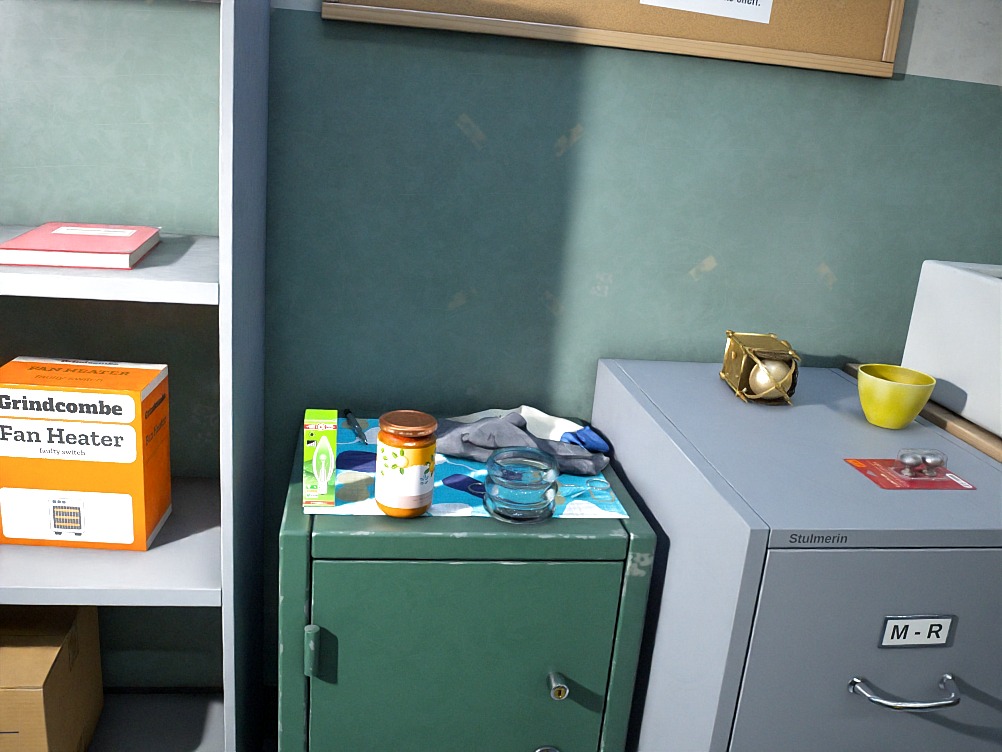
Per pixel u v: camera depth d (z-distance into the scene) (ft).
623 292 4.614
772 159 4.522
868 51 4.384
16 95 3.934
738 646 2.955
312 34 4.043
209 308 4.334
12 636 3.971
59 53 3.911
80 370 3.777
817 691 3.061
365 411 4.564
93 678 4.507
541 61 4.222
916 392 3.801
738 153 4.488
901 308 4.870
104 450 3.644
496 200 4.383
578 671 3.605
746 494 3.088
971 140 4.646
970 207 4.755
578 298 4.588
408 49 4.122
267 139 4.148
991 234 4.820
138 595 3.511
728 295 4.701
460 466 3.944
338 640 3.407
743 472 3.285
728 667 2.974
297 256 4.324
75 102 3.980
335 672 3.446
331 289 4.394
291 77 4.084
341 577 3.332
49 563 3.618
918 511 3.062
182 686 4.910
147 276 3.220
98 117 4.012
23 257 3.223
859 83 4.471
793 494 3.121
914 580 2.983
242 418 3.644
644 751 3.717
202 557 3.782
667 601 3.530
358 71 4.118
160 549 3.814
